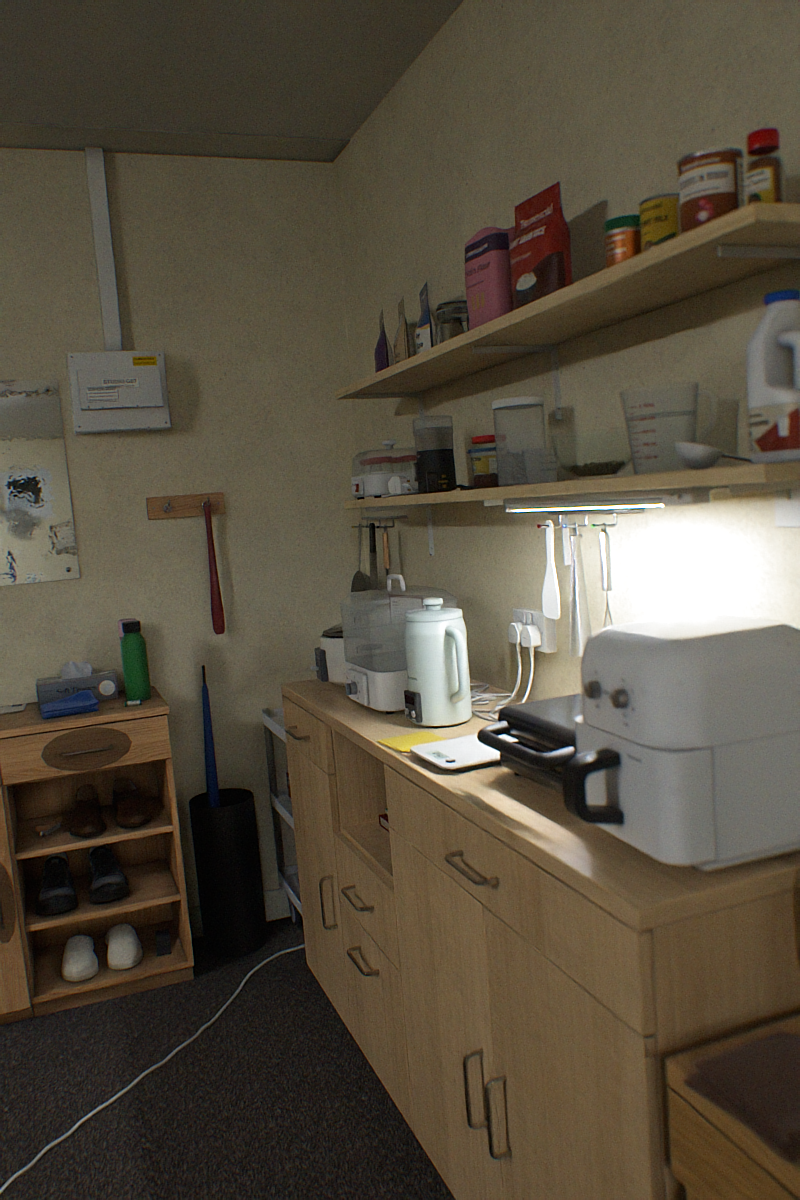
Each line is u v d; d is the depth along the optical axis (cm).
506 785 158.7
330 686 257.6
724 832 114.8
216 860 292.9
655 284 141.9
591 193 177.8
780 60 131.8
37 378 284.5
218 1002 269.6
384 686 216.4
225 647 310.4
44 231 282.2
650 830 116.5
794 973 118.1
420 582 280.1
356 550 323.8
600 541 176.5
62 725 259.1
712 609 158.9
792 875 116.8
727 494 152.3
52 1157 207.8
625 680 118.2
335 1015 257.9
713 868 115.2
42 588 289.4
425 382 241.3
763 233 116.1
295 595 317.4
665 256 125.9
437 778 165.7
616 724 121.4
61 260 284.5
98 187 283.4
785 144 132.8
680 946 111.5
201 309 299.9
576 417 191.4
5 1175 203.0
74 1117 221.6
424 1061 186.1
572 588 187.6
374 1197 188.6
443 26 226.4
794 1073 98.9
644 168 162.4
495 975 148.9
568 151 183.3
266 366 308.5
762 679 114.7
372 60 241.6
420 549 277.2
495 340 183.0
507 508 183.6
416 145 248.4
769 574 145.5
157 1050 247.3
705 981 113.2
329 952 248.8
